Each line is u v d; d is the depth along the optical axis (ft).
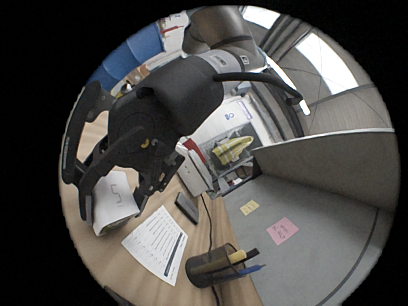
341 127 4.268
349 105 2.218
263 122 8.457
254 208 1.332
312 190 0.932
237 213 1.436
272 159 1.614
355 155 0.302
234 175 8.637
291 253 0.499
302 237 0.562
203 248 0.765
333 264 0.181
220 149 4.578
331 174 0.626
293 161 1.135
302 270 0.316
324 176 0.728
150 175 0.241
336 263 0.167
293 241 0.586
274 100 8.802
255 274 0.481
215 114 7.561
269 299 0.226
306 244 0.482
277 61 5.057
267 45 3.602
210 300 0.262
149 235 0.348
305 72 3.954
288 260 0.459
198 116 0.204
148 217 0.423
